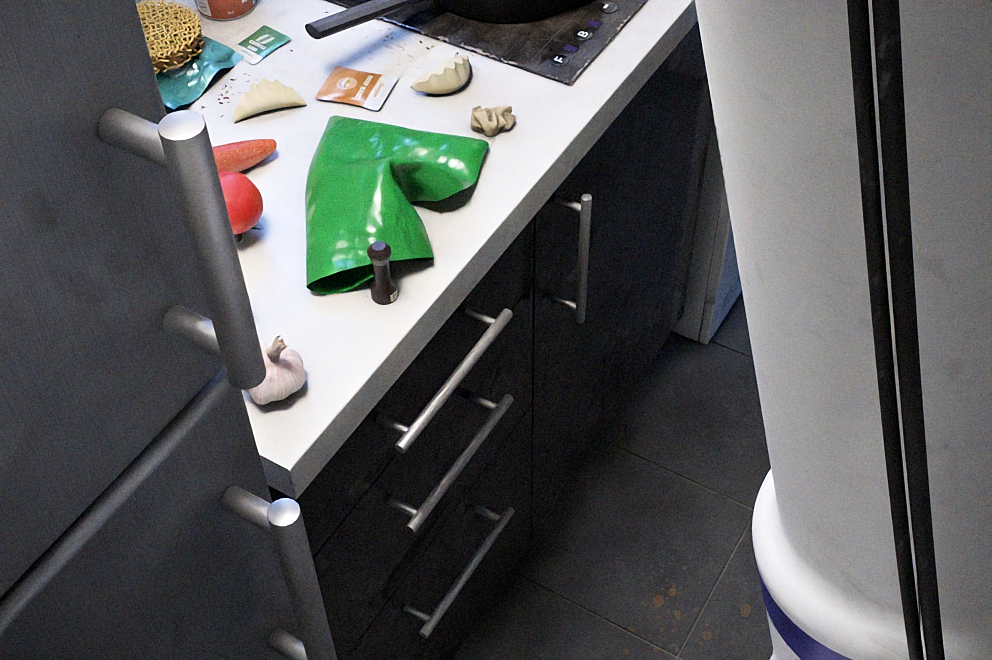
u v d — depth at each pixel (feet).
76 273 1.994
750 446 6.820
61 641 2.359
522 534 5.764
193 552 2.671
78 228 1.957
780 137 1.263
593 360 5.689
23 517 2.115
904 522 1.281
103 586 2.414
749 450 6.802
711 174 6.326
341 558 3.987
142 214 2.083
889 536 1.575
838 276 1.334
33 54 1.738
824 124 1.215
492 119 4.161
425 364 3.981
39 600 2.247
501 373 4.653
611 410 6.341
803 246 1.339
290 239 3.873
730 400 7.039
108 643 2.510
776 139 1.270
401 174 3.823
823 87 1.188
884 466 1.494
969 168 1.206
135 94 1.954
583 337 5.409
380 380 3.569
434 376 4.087
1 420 1.972
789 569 1.791
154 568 2.555
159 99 2.014
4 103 1.726
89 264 2.014
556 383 5.319
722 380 7.139
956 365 1.367
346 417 3.464
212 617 2.864
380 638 4.603
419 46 4.554
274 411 3.413
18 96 1.744
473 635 6.071
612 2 4.701
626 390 6.457
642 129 5.016
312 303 3.686
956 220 1.244
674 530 6.462
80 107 1.859
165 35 4.318
